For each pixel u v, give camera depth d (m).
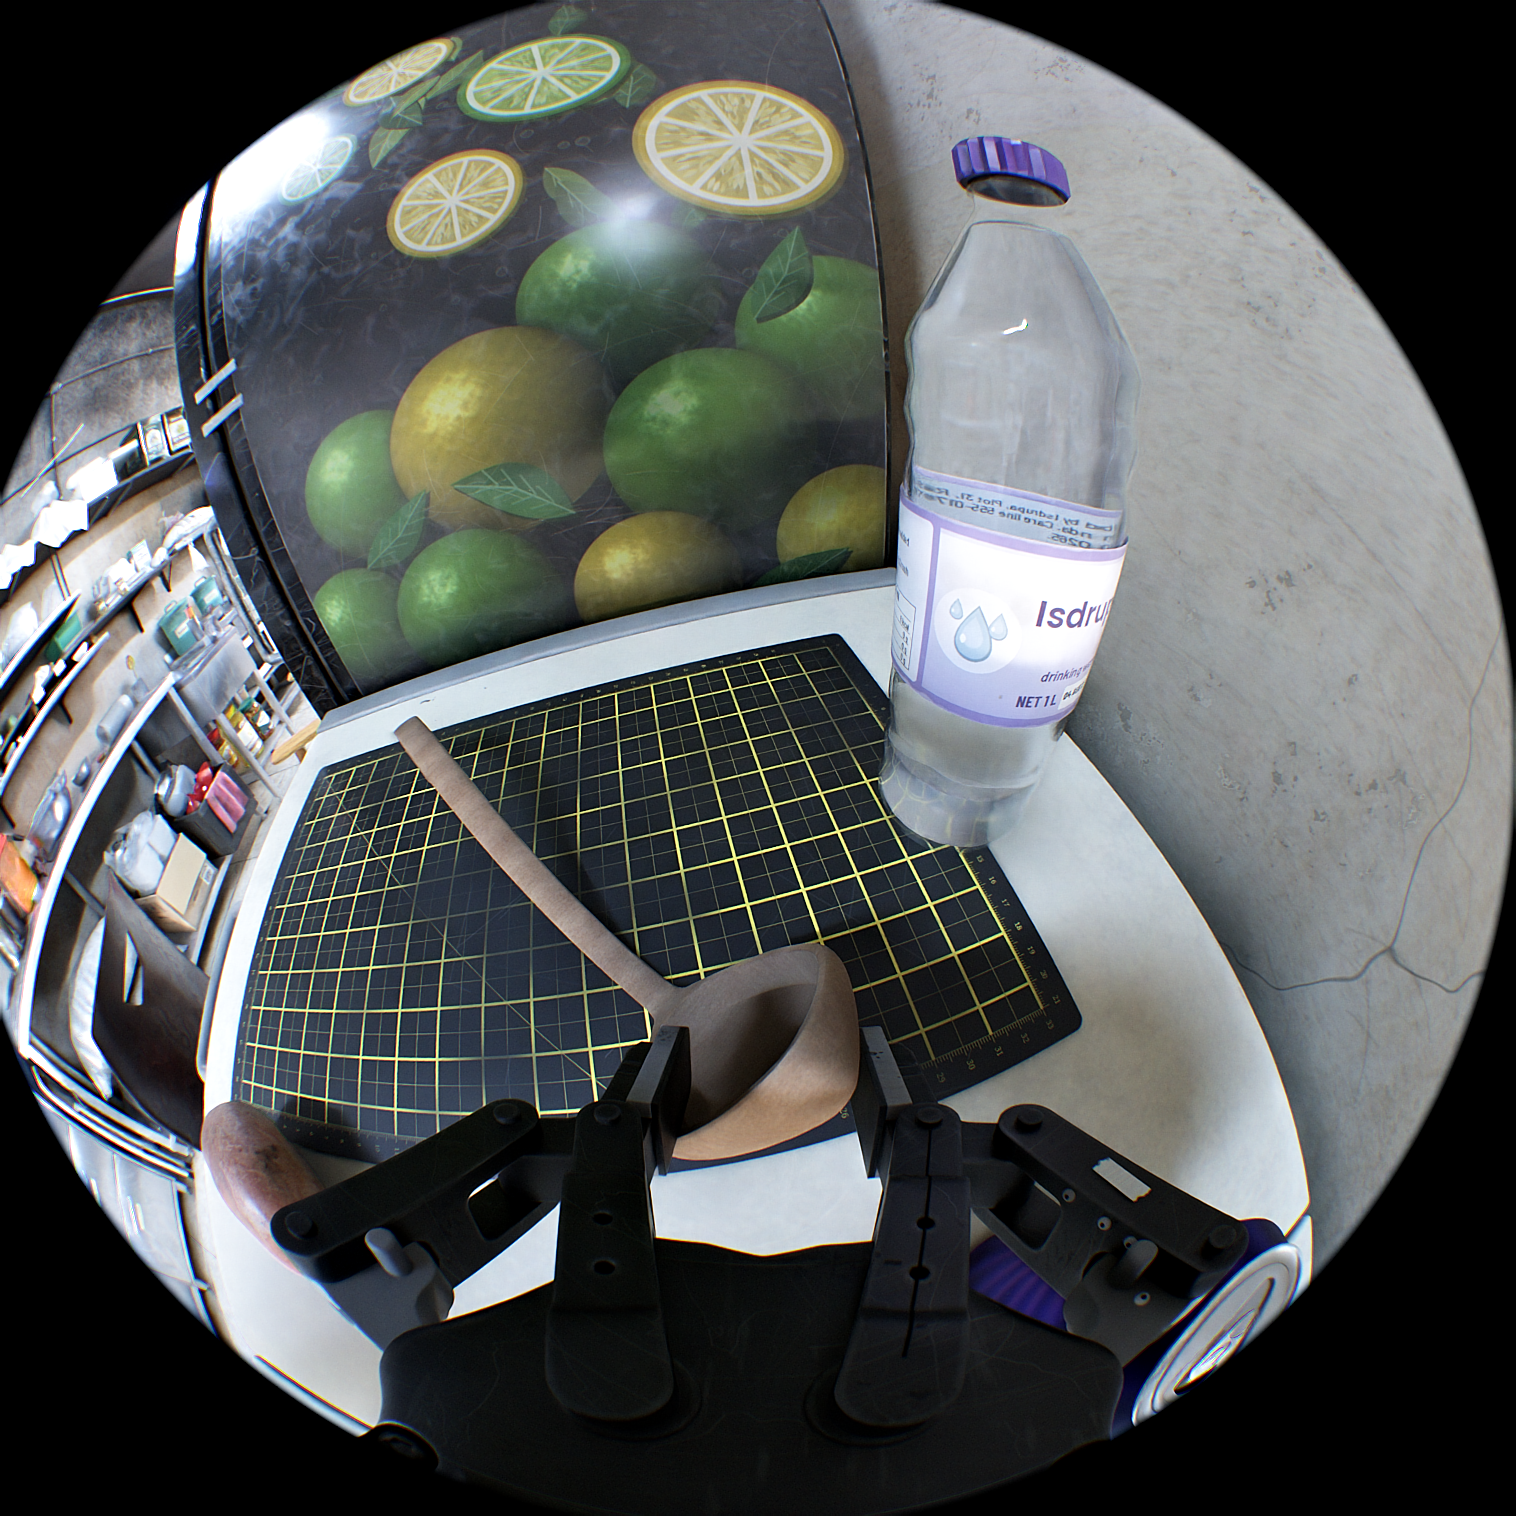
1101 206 0.086
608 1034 0.170
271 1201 0.060
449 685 0.380
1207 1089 0.101
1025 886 0.195
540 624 0.416
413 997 0.181
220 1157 0.060
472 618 0.392
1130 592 0.249
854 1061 0.090
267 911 0.216
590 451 0.324
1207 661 0.198
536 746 0.300
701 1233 0.112
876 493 0.396
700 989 0.163
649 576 0.411
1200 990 0.134
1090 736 0.328
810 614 0.382
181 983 0.327
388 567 0.335
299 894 0.226
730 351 0.289
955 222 0.207
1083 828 0.211
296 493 0.255
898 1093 0.078
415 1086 0.149
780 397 0.322
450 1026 0.171
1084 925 0.175
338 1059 0.153
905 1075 0.090
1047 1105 0.126
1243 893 0.183
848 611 0.381
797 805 0.244
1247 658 0.166
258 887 0.233
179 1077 0.204
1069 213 0.112
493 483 0.319
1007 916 0.185
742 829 0.237
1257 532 0.132
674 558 0.405
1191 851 0.232
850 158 0.161
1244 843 0.183
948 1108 0.069
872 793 0.244
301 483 0.252
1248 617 0.158
